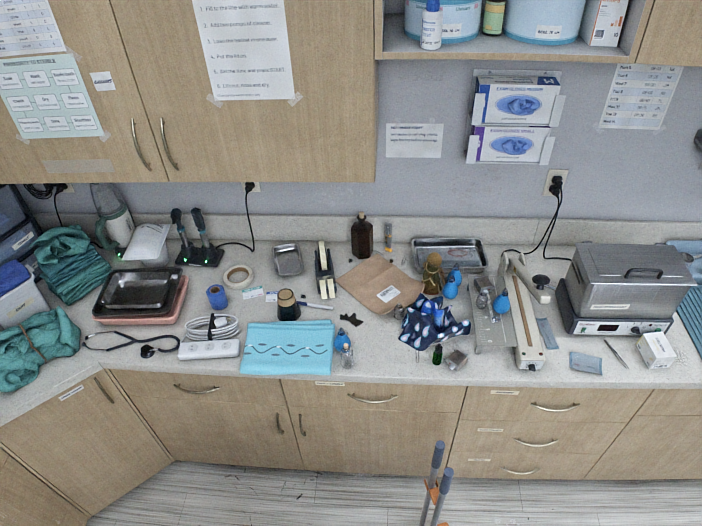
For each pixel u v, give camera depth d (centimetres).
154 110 122.5
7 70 116.2
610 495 199.9
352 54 109.2
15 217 166.2
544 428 166.9
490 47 108.8
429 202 177.5
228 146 128.8
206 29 107.1
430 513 199.5
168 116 123.5
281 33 106.8
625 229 176.6
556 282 170.8
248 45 109.2
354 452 190.3
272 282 176.6
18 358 144.0
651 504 195.5
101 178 139.2
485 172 166.6
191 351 151.1
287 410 169.6
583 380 140.9
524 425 166.1
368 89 114.9
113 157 133.7
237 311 166.9
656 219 174.5
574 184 167.0
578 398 151.7
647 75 137.6
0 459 145.4
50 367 151.6
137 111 123.0
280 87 116.0
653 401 150.8
